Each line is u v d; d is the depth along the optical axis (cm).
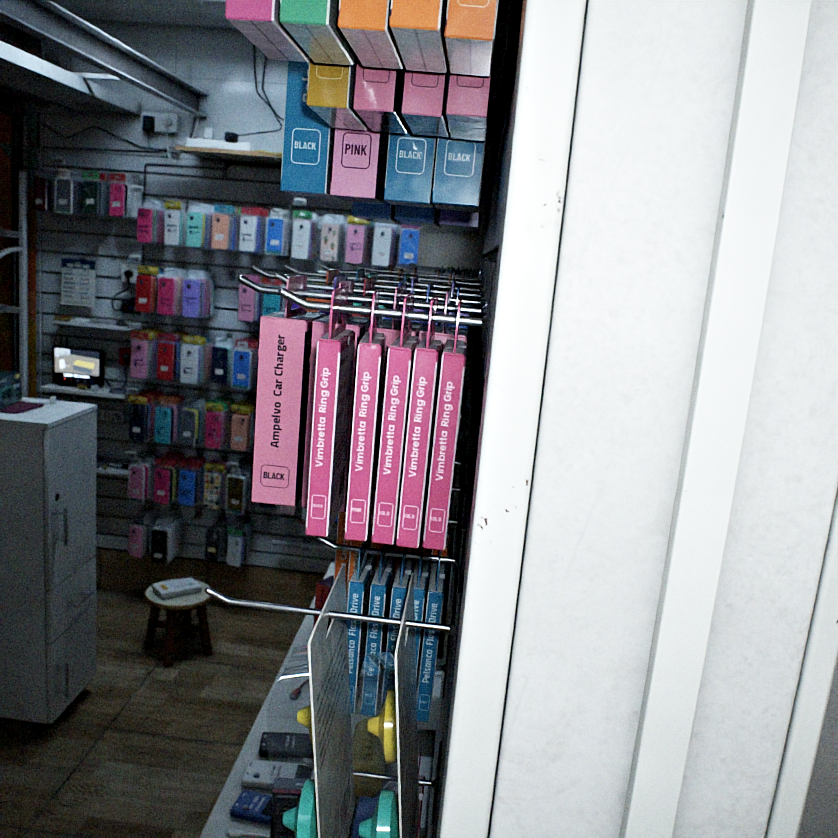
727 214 29.0
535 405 31.9
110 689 329.6
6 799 259.9
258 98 369.3
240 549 389.6
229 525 408.8
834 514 32.1
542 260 30.8
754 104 28.3
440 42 40.0
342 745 57.0
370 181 62.2
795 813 34.5
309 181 62.5
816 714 33.5
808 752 33.9
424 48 41.3
